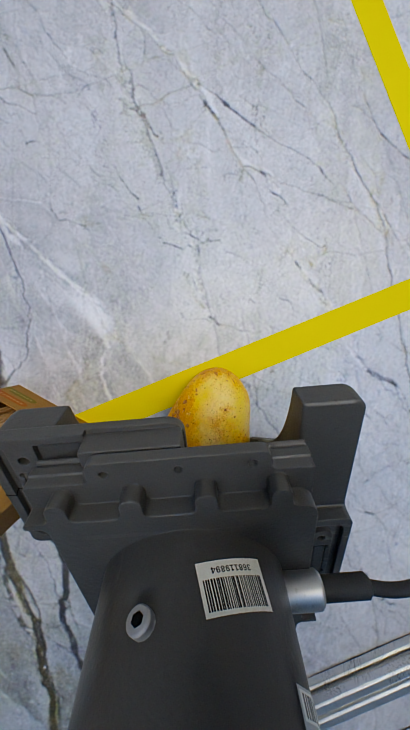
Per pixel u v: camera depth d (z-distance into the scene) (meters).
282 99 0.228
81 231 0.228
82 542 0.084
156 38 0.225
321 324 0.233
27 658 0.237
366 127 0.230
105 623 0.072
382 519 0.239
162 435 0.087
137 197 0.228
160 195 0.228
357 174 0.231
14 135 0.225
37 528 0.081
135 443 0.085
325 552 0.122
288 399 0.235
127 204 0.228
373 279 0.233
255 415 0.235
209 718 0.053
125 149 0.227
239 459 0.078
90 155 0.226
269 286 0.232
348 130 0.229
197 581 0.072
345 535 0.117
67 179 0.227
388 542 0.240
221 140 0.228
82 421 0.229
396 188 0.232
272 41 0.226
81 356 0.231
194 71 0.226
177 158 0.228
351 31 0.227
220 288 0.231
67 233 0.228
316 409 0.094
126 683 0.059
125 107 0.226
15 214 0.227
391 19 0.228
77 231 0.228
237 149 0.228
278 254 0.231
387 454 0.238
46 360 0.231
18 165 0.226
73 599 0.237
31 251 0.228
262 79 0.227
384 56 0.228
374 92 0.229
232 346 0.233
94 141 0.226
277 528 0.084
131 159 0.227
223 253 0.231
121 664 0.062
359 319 0.234
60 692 0.239
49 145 0.226
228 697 0.056
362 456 0.237
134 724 0.054
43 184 0.227
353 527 0.239
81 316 0.230
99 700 0.060
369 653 0.240
